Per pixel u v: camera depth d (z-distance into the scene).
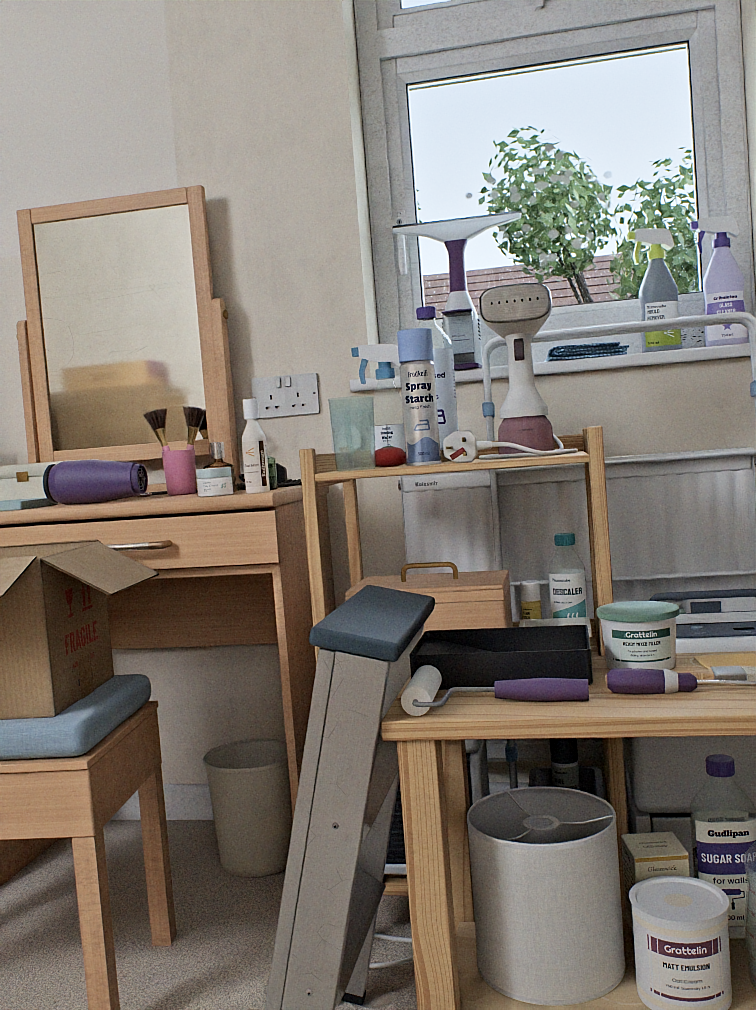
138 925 1.645
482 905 1.121
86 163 2.068
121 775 1.399
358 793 1.039
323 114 1.960
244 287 2.019
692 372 1.855
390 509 1.992
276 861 1.801
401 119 2.077
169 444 1.998
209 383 1.972
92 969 1.303
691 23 1.947
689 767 1.427
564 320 2.038
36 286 2.032
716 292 1.865
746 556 1.778
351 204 1.962
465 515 1.875
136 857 1.933
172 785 2.126
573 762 1.613
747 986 1.083
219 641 2.045
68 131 2.071
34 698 1.319
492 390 1.933
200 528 1.647
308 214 1.981
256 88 1.984
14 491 1.879
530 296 1.472
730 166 1.936
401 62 2.066
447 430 1.603
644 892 1.098
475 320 1.944
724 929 1.040
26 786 1.293
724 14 1.918
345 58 1.943
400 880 1.501
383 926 1.577
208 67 2.000
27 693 1.319
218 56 1.994
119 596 2.083
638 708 1.014
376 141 2.072
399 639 1.038
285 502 1.678
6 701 1.323
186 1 1.999
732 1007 1.046
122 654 2.134
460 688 1.085
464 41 2.021
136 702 1.484
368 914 1.247
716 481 1.783
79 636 1.419
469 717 1.029
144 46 2.024
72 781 1.286
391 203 2.092
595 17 1.966
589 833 1.210
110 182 2.060
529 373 1.544
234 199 2.010
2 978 1.506
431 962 1.055
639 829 1.448
